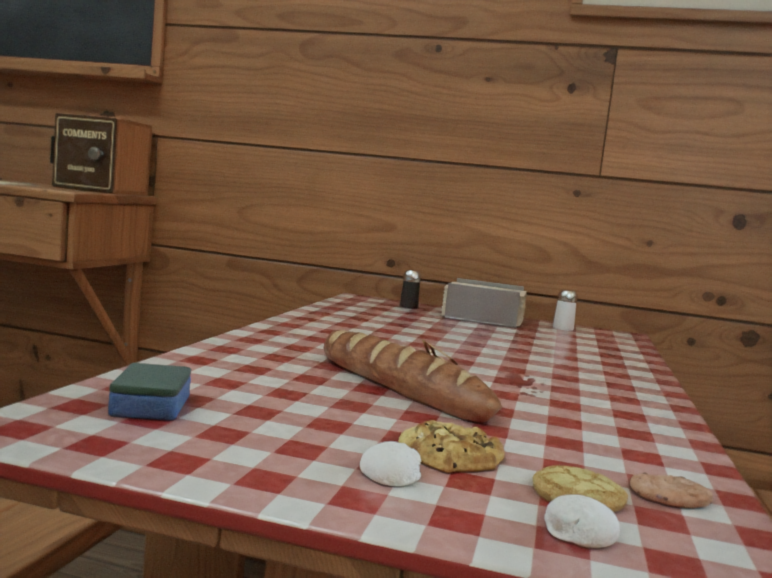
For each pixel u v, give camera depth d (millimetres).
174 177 1858
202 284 1866
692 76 1536
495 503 589
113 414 698
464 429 714
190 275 1872
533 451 728
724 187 1541
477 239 1681
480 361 1130
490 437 758
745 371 1565
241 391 831
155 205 1879
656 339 1604
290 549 524
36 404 713
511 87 1630
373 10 1691
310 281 1793
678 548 542
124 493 551
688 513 610
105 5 1847
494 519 559
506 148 1646
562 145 1615
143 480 563
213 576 1703
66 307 1974
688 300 1580
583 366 1174
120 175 1739
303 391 858
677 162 1560
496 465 666
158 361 926
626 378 1117
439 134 1680
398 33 1682
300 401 816
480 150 1660
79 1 1864
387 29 1687
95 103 1894
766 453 1570
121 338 1941
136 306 1896
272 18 1753
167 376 744
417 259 1721
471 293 1508
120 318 1936
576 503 542
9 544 1002
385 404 839
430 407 847
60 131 1738
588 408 916
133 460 600
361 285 1761
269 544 527
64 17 1879
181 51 1820
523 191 1645
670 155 1562
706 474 713
